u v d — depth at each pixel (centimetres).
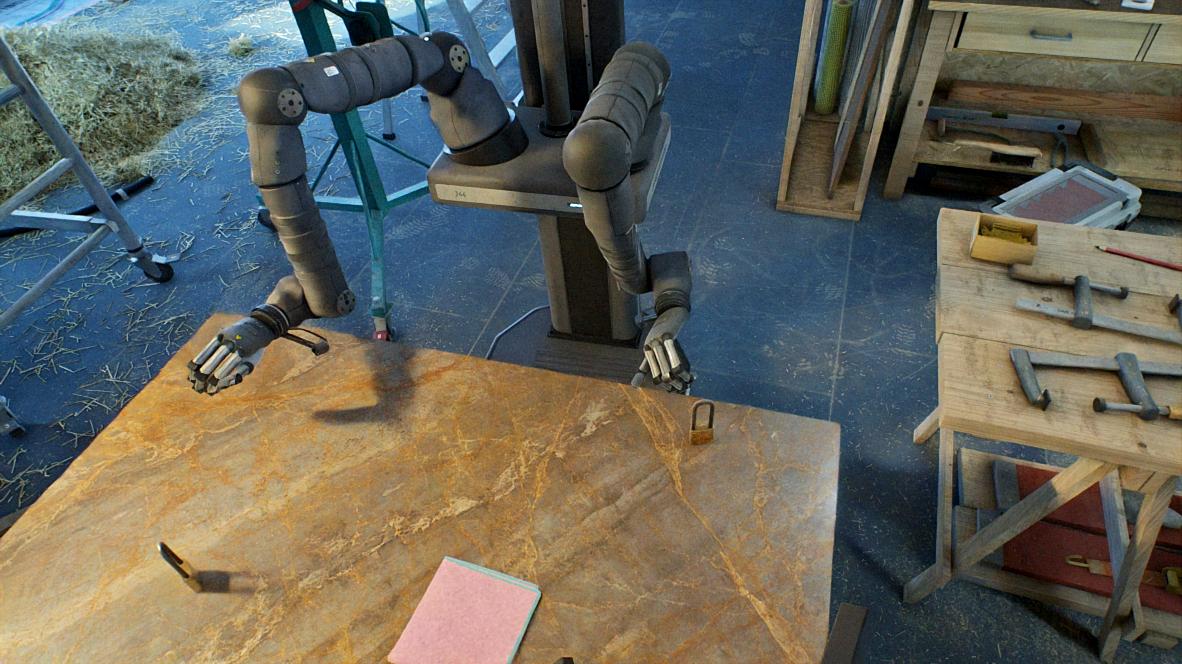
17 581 106.9
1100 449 116.5
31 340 257.0
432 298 263.3
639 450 118.3
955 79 305.1
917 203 290.8
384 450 120.6
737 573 102.6
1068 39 231.6
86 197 321.1
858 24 304.5
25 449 222.5
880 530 190.3
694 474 114.5
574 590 101.9
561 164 140.8
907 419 215.3
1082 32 232.5
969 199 291.1
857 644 61.2
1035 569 170.9
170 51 411.1
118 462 121.4
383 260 254.9
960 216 159.6
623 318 200.0
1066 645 168.0
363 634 98.8
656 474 114.8
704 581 101.9
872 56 247.2
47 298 273.0
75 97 345.0
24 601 104.7
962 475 192.3
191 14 469.0
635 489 113.1
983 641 169.3
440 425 123.8
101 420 229.3
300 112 110.6
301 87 110.7
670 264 128.0
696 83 372.2
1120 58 234.5
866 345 237.2
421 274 273.3
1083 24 230.9
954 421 122.0
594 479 114.7
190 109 375.2
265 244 291.0
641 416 123.2
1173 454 114.2
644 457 117.2
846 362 232.4
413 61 126.1
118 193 317.3
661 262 128.8
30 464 218.3
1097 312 136.8
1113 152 266.5
